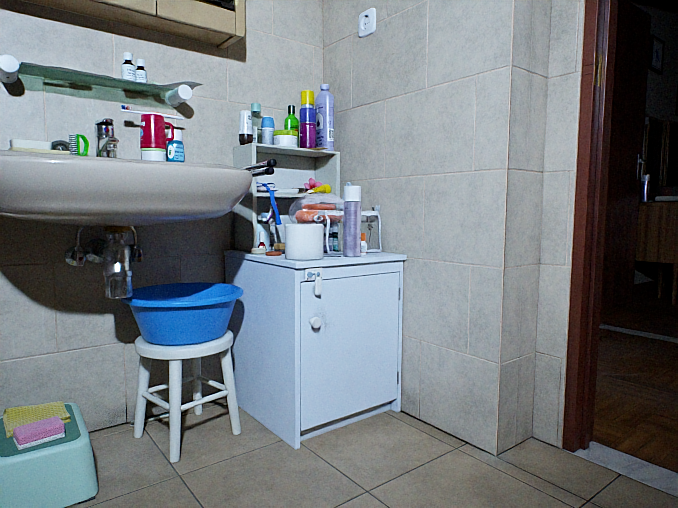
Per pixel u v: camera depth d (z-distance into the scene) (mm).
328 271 1290
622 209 3160
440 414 1386
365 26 1560
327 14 1725
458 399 1329
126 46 1343
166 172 933
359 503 1036
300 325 1247
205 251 1535
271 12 1616
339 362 1339
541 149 1262
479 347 1263
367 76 1568
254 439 1323
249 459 1217
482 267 1243
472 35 1232
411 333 1464
